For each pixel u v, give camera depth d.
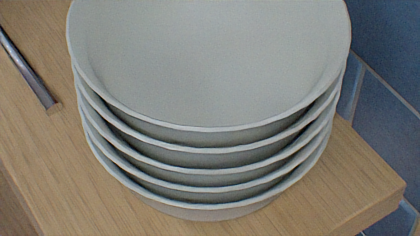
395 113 0.469
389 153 0.494
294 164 0.393
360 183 0.491
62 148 0.505
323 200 0.483
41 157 0.500
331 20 0.402
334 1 0.404
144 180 0.401
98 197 0.481
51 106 0.515
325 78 0.370
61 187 0.485
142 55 0.440
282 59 0.438
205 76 0.438
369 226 0.559
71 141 0.509
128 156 0.395
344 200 0.483
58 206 0.476
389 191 0.488
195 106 0.423
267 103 0.425
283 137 0.363
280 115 0.350
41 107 0.527
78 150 0.504
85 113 0.392
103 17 0.417
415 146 0.466
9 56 0.538
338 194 0.486
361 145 0.511
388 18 0.434
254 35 0.450
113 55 0.426
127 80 0.426
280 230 0.468
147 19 0.446
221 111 0.421
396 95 0.463
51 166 0.495
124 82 0.423
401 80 0.449
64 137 0.511
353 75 0.491
